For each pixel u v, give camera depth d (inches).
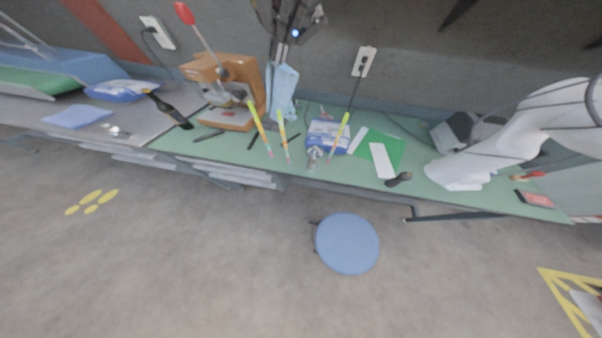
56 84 24.40
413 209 42.63
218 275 33.69
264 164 20.20
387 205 49.23
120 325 27.71
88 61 26.63
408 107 30.41
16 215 38.31
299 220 43.51
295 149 22.69
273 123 25.73
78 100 26.49
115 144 22.11
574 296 36.49
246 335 28.17
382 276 36.13
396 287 34.93
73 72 25.47
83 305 28.99
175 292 31.27
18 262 32.35
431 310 32.73
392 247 40.70
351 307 31.98
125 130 22.37
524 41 19.74
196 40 27.32
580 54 19.91
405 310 32.38
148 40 28.97
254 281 33.52
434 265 38.64
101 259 33.86
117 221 39.33
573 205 31.92
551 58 20.80
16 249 33.79
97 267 32.88
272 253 37.42
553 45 19.59
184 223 40.37
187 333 27.74
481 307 33.78
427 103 30.49
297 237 40.39
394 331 30.14
